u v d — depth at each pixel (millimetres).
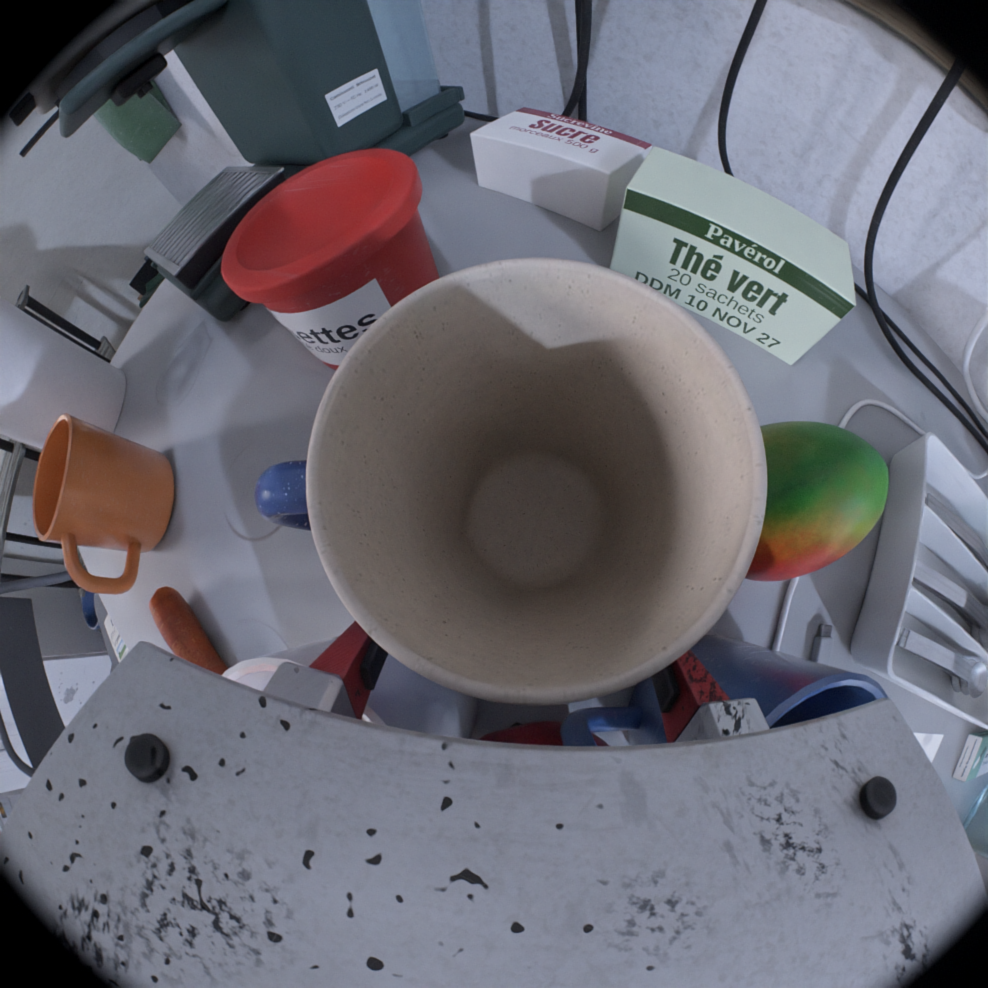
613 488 145
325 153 179
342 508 71
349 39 103
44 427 142
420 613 77
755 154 180
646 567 101
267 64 92
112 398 208
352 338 161
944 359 173
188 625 158
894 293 189
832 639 144
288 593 177
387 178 120
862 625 140
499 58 191
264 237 120
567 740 103
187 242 169
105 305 695
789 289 135
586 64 136
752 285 148
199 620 178
